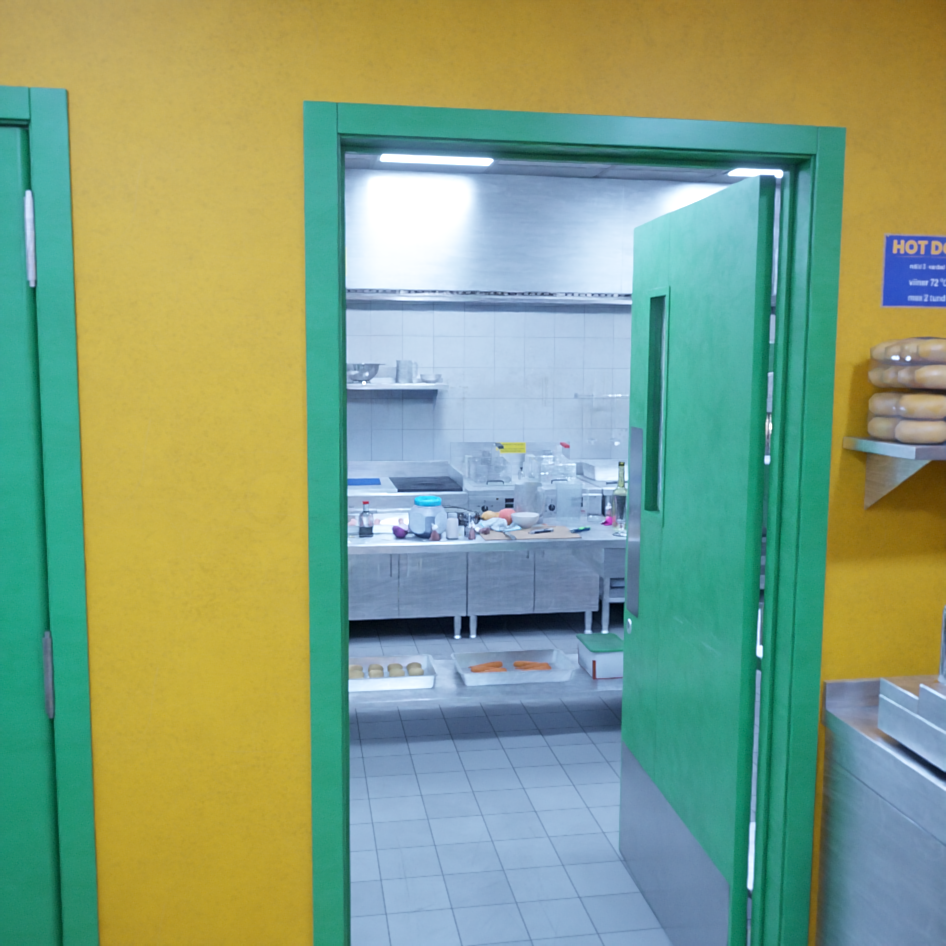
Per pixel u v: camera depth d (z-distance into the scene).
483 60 1.941
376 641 5.886
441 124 1.929
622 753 3.332
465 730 4.490
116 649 1.949
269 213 1.906
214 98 1.866
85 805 1.961
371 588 5.768
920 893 1.885
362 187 5.148
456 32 1.926
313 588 1.988
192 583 1.959
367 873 3.241
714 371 2.490
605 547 4.262
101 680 1.951
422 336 6.402
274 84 1.881
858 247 2.115
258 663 1.999
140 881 2.008
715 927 2.511
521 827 3.566
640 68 1.994
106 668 1.950
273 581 1.985
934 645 2.252
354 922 2.959
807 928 2.265
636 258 3.133
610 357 6.627
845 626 2.209
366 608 5.776
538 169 5.148
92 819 1.966
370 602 5.776
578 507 5.913
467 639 5.941
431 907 3.043
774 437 2.228
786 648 2.209
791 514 2.179
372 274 5.206
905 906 1.933
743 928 2.418
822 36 2.050
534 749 4.277
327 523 1.979
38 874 1.984
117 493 1.916
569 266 5.377
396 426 6.439
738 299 2.337
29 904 1.988
